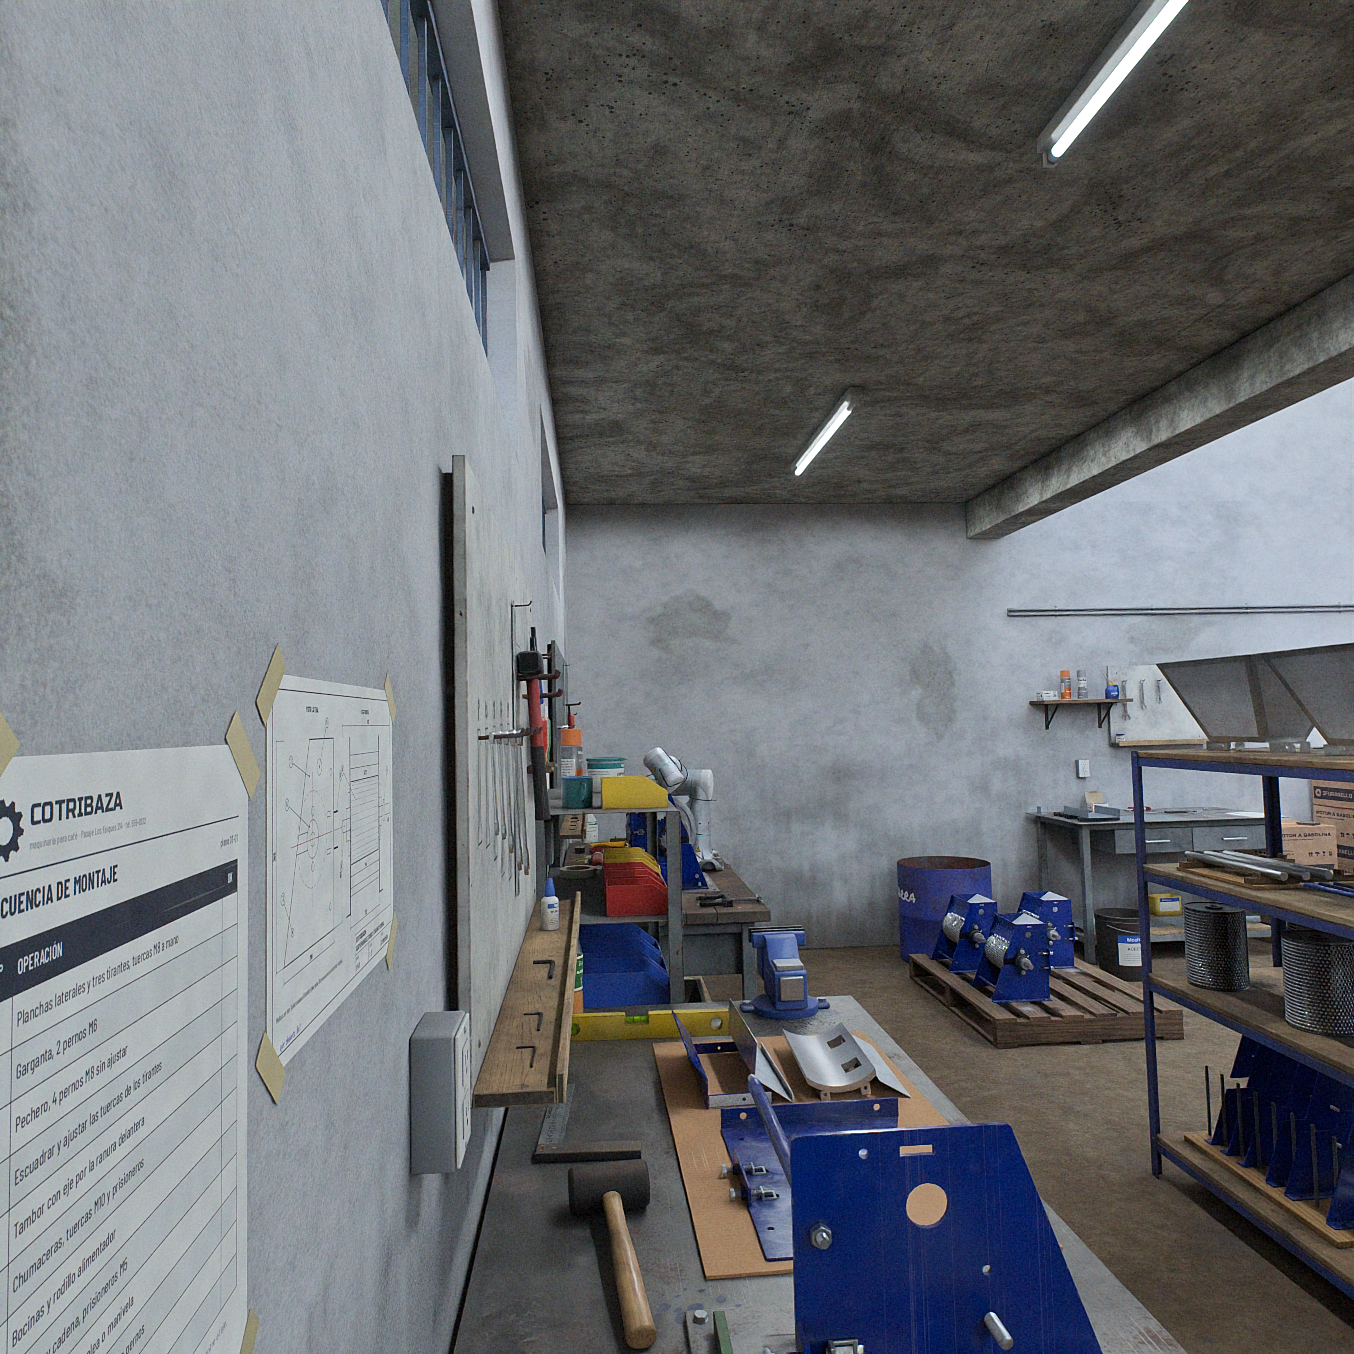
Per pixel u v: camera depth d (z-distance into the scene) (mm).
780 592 6317
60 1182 291
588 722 6164
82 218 316
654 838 3123
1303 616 6609
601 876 2887
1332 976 2473
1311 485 6671
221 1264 412
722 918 3184
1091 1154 3234
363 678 688
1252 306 3402
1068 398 4353
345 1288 611
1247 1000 2792
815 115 2267
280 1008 494
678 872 2232
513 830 1562
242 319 460
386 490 777
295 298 545
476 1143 1255
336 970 601
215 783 415
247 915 450
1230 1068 3978
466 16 1466
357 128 701
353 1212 634
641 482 5698
